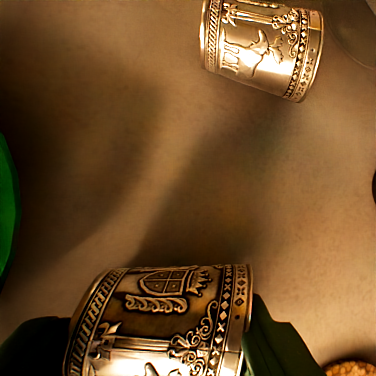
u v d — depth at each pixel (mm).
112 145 102
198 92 120
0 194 75
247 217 123
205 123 120
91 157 98
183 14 122
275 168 133
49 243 90
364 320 147
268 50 102
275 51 102
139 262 101
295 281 130
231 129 125
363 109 168
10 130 89
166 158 110
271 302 123
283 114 140
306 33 103
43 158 92
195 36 123
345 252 147
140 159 106
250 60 103
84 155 98
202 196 115
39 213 90
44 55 96
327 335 135
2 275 72
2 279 72
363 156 163
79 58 101
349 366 133
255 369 63
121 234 100
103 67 104
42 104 94
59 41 99
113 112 104
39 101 94
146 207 105
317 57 105
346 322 141
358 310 146
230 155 123
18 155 89
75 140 97
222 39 98
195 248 111
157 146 109
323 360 132
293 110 143
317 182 144
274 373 61
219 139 122
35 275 87
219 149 121
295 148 140
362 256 152
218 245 115
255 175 128
